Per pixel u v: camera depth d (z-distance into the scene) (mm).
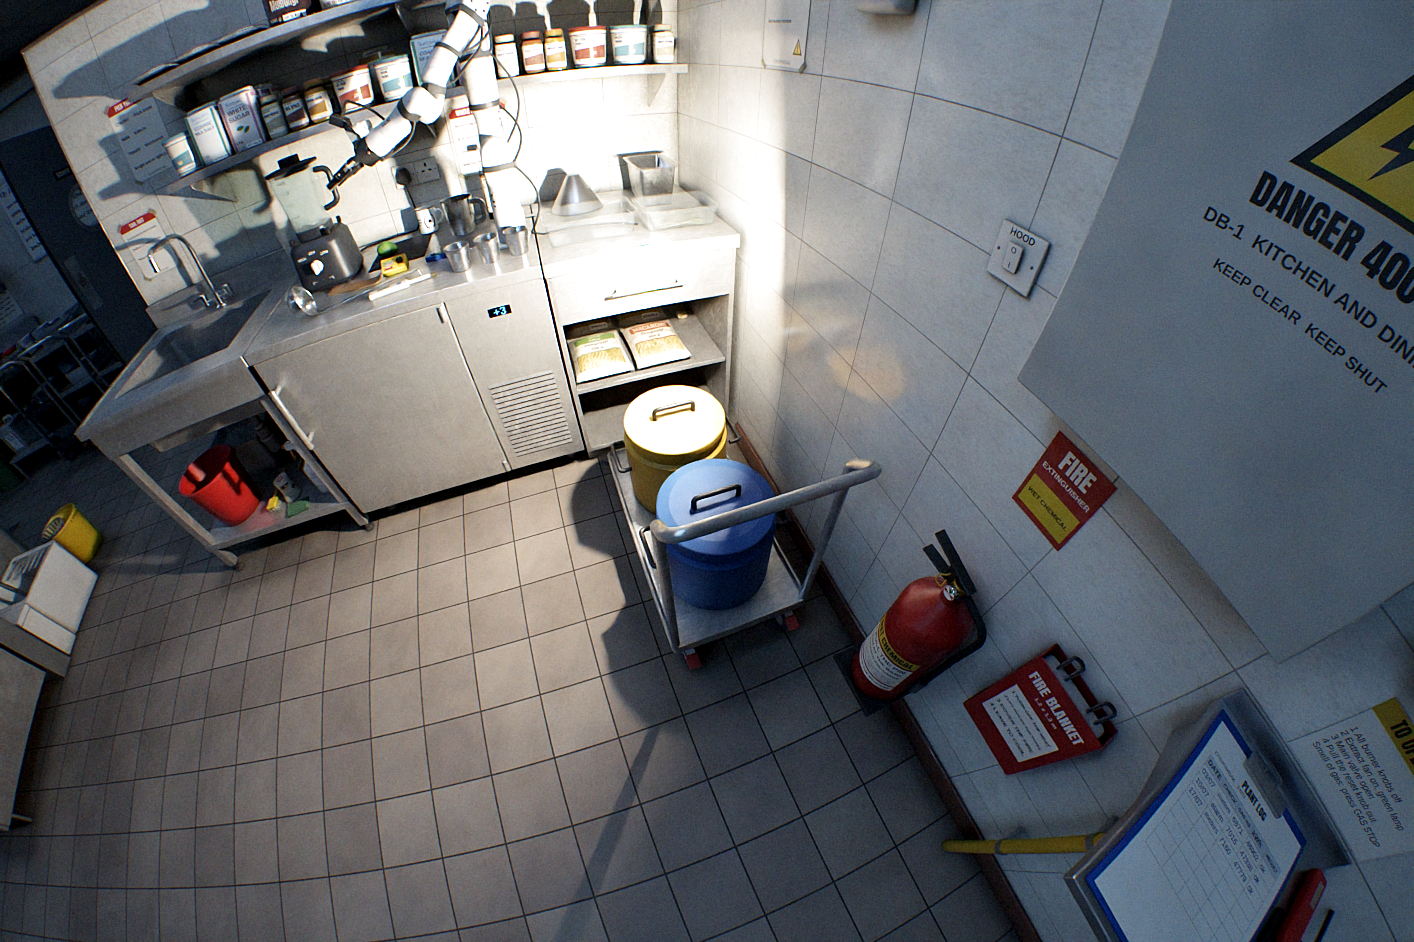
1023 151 489
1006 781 826
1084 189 433
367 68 904
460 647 1331
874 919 871
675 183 1797
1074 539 598
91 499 1513
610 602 1483
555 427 1635
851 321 1006
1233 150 211
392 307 1068
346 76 862
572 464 1885
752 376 1653
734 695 1296
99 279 1303
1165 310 321
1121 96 339
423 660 1286
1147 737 495
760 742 1204
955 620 762
